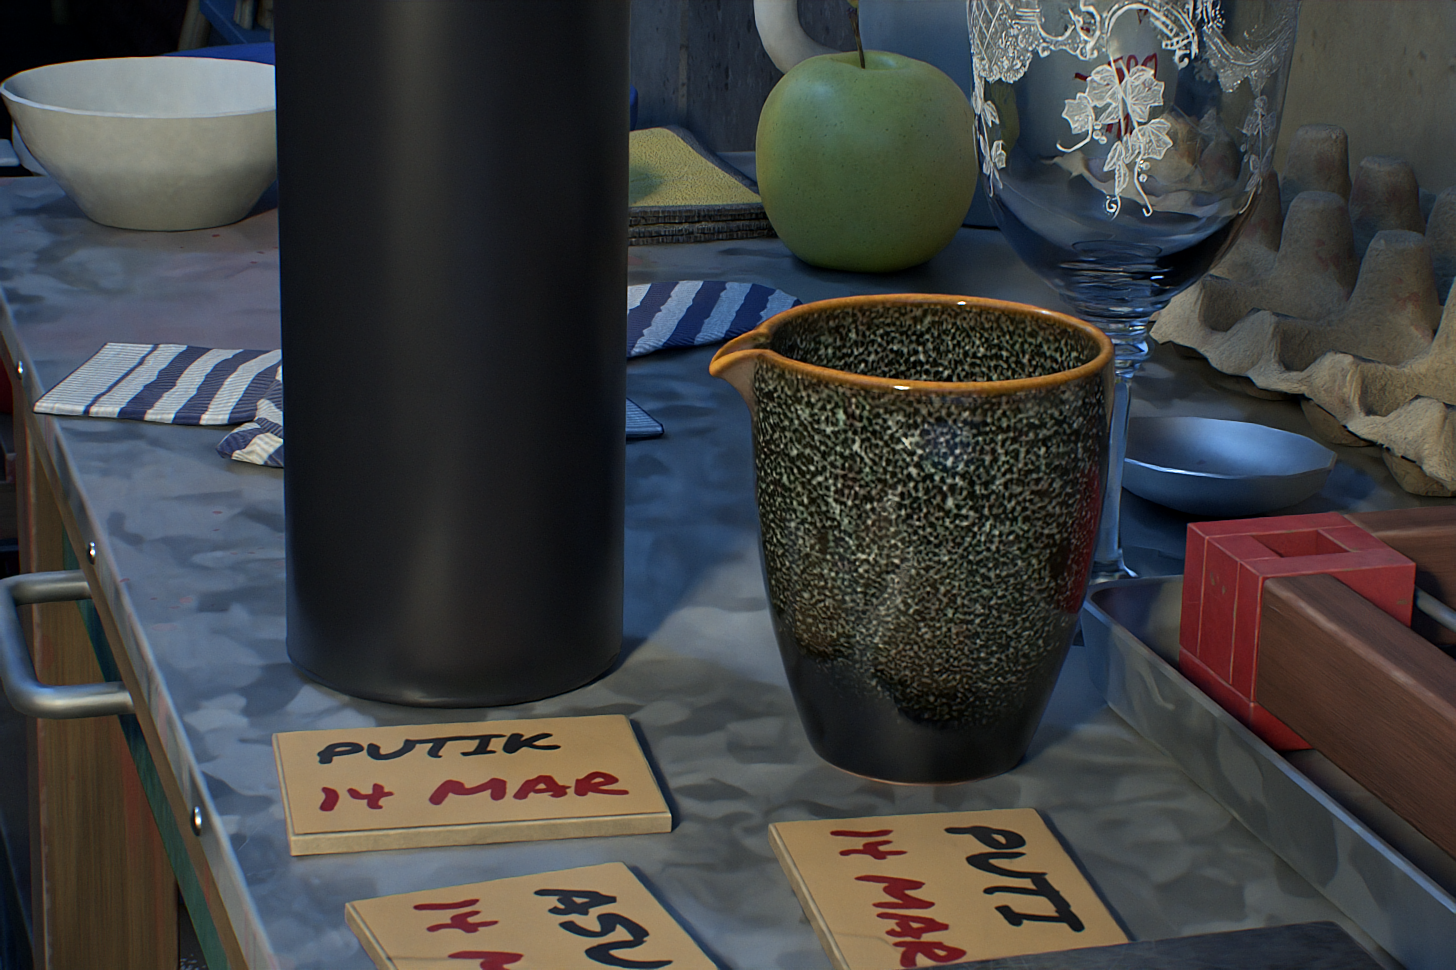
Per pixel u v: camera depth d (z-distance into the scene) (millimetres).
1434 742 615
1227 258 1029
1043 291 1090
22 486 1213
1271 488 824
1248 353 936
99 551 820
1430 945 584
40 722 1218
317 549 714
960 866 632
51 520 1197
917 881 625
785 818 663
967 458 644
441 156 676
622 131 704
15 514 2330
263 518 839
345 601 711
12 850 1863
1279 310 986
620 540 734
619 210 708
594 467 714
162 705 719
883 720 671
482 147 677
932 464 644
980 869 631
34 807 1252
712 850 647
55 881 1238
